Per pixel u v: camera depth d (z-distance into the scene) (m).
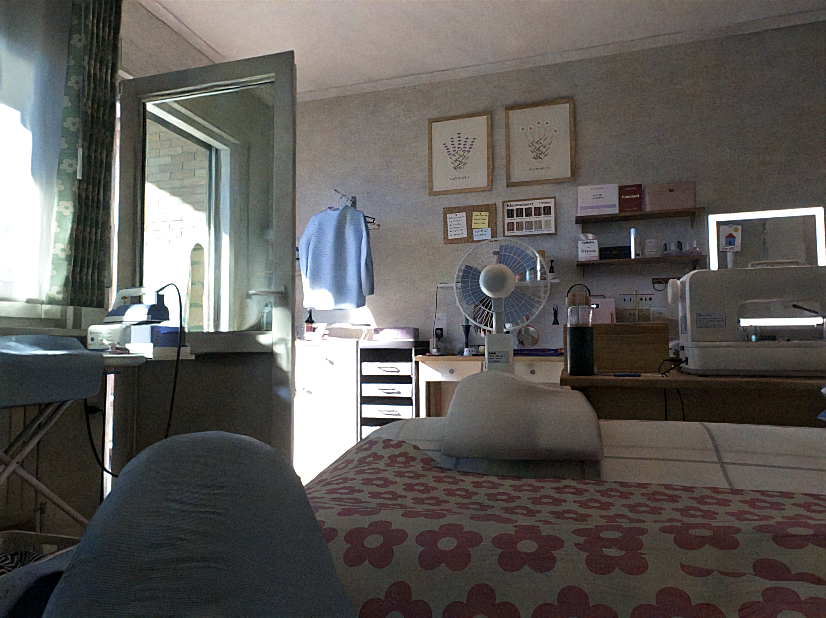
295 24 3.006
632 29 3.081
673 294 1.508
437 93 3.565
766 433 1.041
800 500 0.848
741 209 3.012
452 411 1.134
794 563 0.411
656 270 3.120
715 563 0.428
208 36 3.121
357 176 3.699
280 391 2.278
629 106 3.213
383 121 3.666
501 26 3.037
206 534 0.325
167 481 0.352
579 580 0.435
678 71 3.146
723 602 0.392
